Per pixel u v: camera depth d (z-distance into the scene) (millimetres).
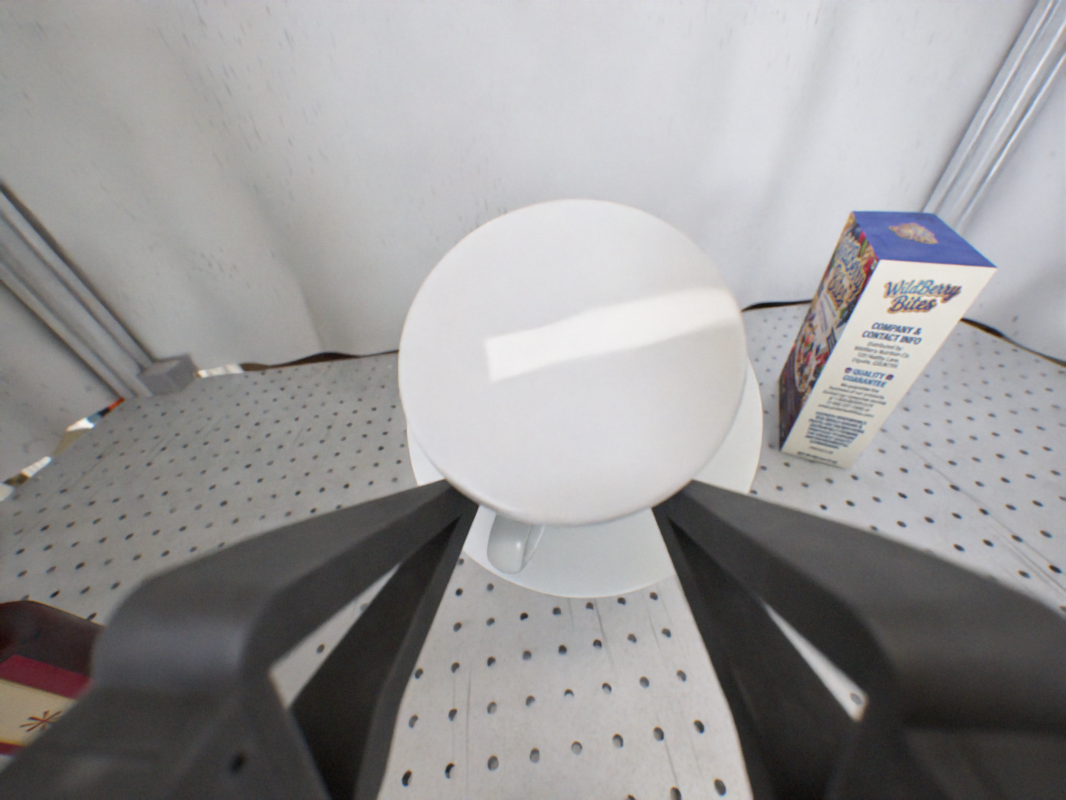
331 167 437
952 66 449
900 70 444
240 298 517
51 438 464
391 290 539
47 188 419
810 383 332
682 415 83
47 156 405
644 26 390
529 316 95
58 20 341
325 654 263
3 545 355
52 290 437
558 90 417
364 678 69
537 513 82
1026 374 443
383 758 67
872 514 317
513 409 89
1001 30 435
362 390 514
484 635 265
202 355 573
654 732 228
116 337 503
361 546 60
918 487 334
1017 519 305
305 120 407
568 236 100
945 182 510
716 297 89
